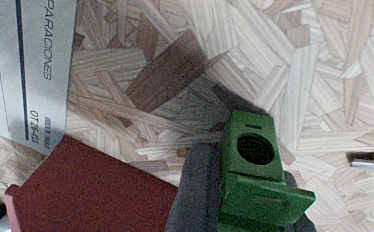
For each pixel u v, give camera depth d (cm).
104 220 10.8
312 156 10.2
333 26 6.8
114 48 8.7
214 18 7.3
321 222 13.4
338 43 7.0
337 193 11.5
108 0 7.6
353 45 7.0
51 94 10.9
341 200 11.8
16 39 9.2
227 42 7.7
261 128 8.5
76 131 12.5
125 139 12.1
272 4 6.7
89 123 11.8
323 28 6.9
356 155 9.7
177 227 5.7
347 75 7.6
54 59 9.5
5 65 10.2
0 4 8.4
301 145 9.9
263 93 8.7
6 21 8.8
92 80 9.9
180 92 9.4
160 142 11.7
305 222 7.0
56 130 12.6
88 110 11.2
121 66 9.2
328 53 7.3
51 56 9.4
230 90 8.9
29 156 15.2
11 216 11.5
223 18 7.2
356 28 6.7
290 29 7.1
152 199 12.7
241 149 8.8
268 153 8.0
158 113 10.4
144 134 11.5
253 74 8.3
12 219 11.7
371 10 6.3
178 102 9.8
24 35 9.0
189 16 7.4
